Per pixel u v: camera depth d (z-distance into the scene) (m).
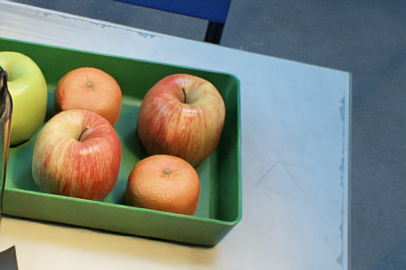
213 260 0.878
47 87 1.000
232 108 0.964
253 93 1.036
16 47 0.984
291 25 2.389
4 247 0.862
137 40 1.075
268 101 1.030
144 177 0.871
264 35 2.351
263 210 0.925
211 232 0.862
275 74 1.061
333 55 2.328
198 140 0.912
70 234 0.880
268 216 0.921
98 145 0.860
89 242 0.876
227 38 2.329
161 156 0.892
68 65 0.990
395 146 2.139
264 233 0.906
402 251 1.938
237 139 0.921
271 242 0.900
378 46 2.368
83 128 0.881
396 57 2.347
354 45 2.361
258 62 1.071
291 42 2.344
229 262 0.879
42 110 0.922
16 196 0.854
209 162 0.956
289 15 2.415
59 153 0.855
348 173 0.974
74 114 0.883
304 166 0.971
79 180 0.859
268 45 2.328
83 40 1.065
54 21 1.081
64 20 1.084
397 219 1.994
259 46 2.321
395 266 1.910
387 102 2.234
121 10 2.357
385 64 2.325
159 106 0.909
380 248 1.937
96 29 1.080
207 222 0.850
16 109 0.901
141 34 1.082
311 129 1.008
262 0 2.444
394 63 2.331
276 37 2.351
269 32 2.361
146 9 2.371
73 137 0.876
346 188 0.957
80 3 2.358
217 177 0.938
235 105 0.958
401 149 2.134
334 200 0.944
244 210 0.923
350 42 2.368
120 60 0.983
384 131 2.167
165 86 0.923
